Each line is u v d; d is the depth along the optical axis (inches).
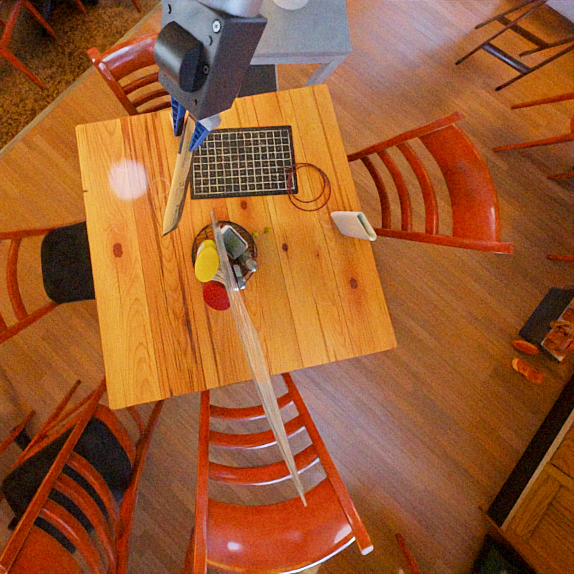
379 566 45.23
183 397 48.49
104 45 58.37
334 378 49.40
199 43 5.83
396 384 49.44
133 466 32.86
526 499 43.12
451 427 48.54
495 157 56.23
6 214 52.72
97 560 21.54
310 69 58.44
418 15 60.88
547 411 49.22
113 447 31.46
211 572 44.68
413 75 58.67
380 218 53.91
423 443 48.08
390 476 47.22
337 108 57.22
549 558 38.24
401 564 45.33
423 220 54.01
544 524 40.43
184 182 11.58
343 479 47.03
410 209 28.27
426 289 52.03
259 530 19.23
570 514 39.38
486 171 21.55
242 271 23.30
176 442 47.41
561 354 46.37
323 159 24.92
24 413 47.66
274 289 23.13
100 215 23.79
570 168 56.17
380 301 23.14
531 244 53.68
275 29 25.14
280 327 22.68
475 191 22.45
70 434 29.20
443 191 54.96
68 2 59.75
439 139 23.68
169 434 47.58
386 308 23.06
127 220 23.77
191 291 22.98
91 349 49.39
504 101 58.14
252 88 44.09
